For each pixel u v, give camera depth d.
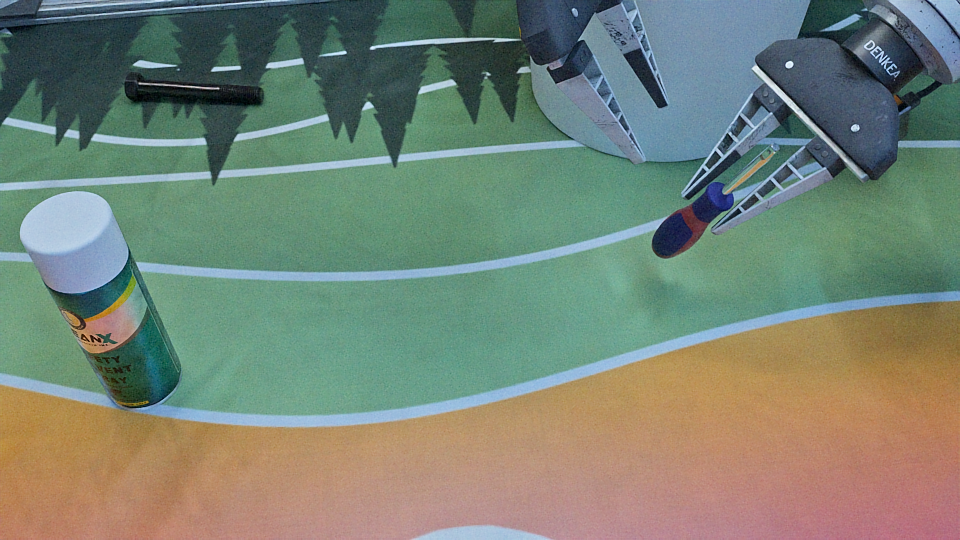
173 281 0.832
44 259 0.606
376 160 0.933
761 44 0.825
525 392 0.742
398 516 0.673
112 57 1.066
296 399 0.743
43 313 0.811
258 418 0.732
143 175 0.928
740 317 0.787
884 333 0.771
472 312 0.798
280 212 0.887
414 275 0.829
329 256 0.847
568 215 0.874
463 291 0.814
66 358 0.777
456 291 0.815
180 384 0.756
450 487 0.687
